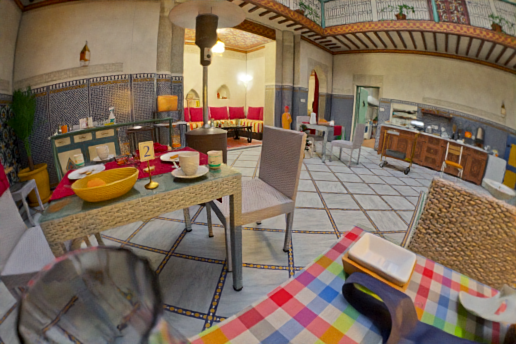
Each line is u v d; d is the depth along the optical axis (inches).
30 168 64.14
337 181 111.93
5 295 18.17
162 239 58.76
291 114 216.19
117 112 104.09
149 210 23.95
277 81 197.15
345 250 13.99
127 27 87.11
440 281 8.88
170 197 25.50
